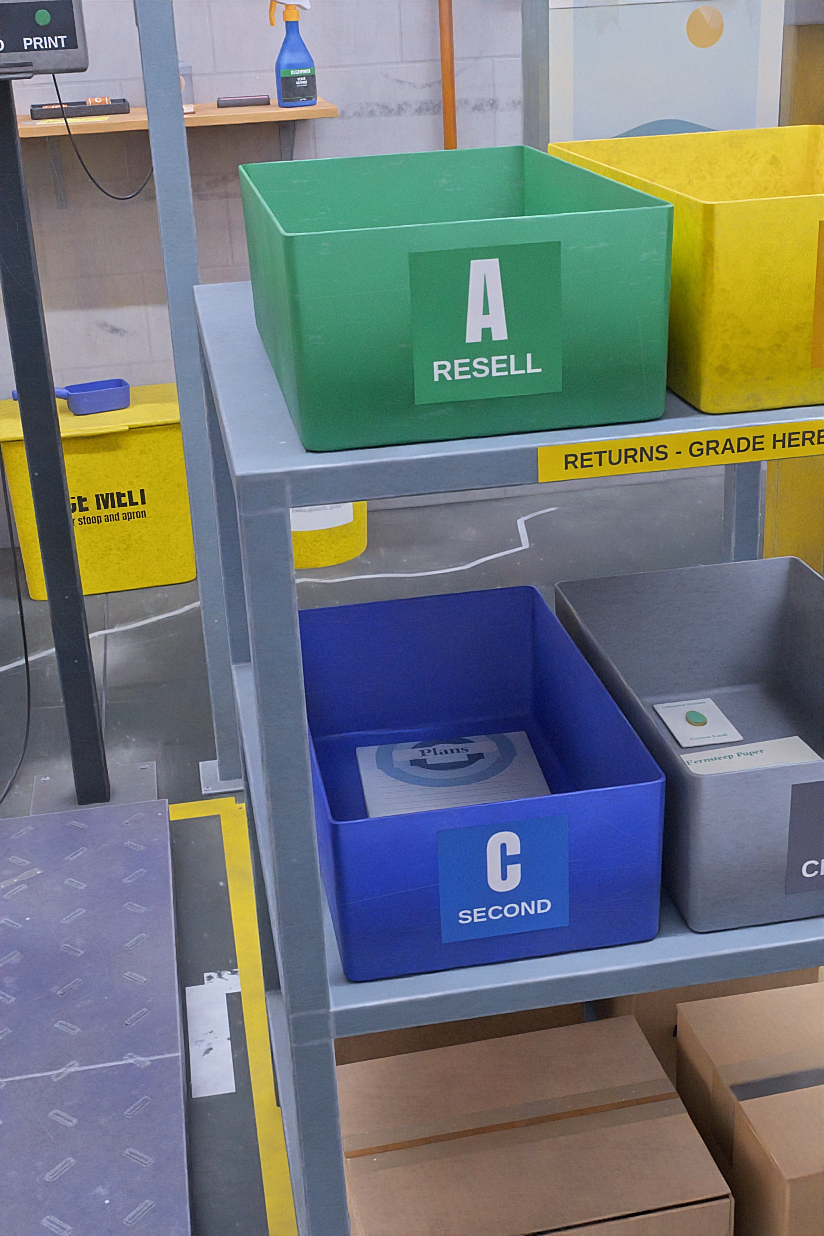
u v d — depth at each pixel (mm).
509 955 1089
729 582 1432
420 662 1407
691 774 1063
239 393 1078
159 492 3290
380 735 1420
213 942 2117
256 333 1257
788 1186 1235
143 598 3315
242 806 2460
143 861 2167
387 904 1055
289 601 939
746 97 1337
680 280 974
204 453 2322
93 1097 1712
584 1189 1260
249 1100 1815
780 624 1456
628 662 1443
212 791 2499
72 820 2283
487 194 1264
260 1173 1704
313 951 1033
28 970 1940
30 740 2714
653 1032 1521
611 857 1071
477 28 3410
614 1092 1365
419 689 1416
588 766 1257
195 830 2399
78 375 3539
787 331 953
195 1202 1668
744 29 1314
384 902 1054
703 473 3892
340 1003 1058
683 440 943
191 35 3316
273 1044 1655
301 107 3132
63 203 3391
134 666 2986
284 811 991
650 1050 1416
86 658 2383
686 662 1453
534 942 1088
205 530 2366
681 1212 1246
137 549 3328
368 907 1053
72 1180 1594
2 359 3498
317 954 1034
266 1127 1771
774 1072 1349
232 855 2324
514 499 3807
